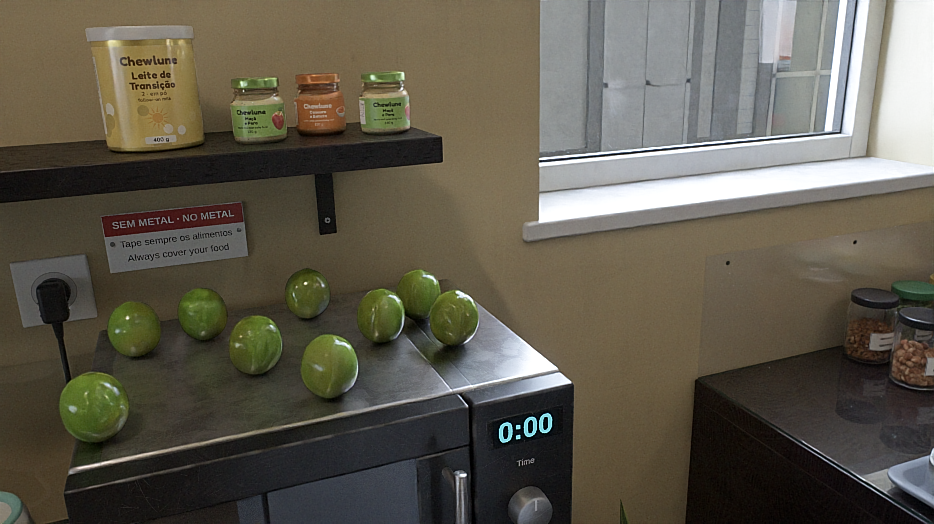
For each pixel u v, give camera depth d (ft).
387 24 3.196
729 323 4.392
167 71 2.469
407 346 2.699
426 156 2.694
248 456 2.041
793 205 4.287
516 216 3.677
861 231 4.592
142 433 2.147
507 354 2.605
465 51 3.356
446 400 2.301
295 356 2.642
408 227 3.482
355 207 3.362
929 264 4.908
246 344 2.402
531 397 2.340
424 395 2.326
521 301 3.820
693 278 4.199
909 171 4.683
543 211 3.918
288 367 2.555
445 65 3.339
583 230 3.796
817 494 3.614
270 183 3.194
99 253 3.018
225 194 3.138
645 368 4.246
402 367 2.527
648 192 4.304
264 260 3.274
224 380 2.471
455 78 3.373
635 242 3.985
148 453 2.045
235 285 3.256
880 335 4.403
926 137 4.833
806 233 4.427
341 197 3.325
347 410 2.245
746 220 4.229
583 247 3.871
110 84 2.446
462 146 3.473
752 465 4.029
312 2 3.061
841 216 4.495
